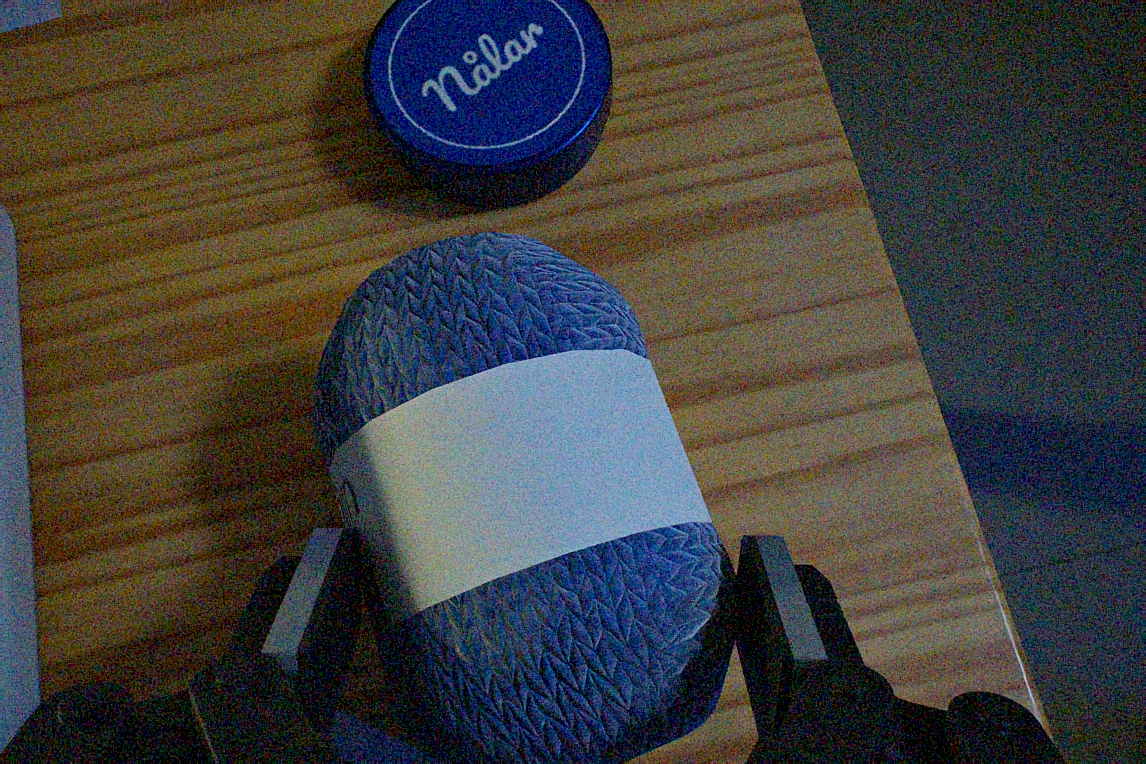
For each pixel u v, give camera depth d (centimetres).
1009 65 112.0
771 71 26.4
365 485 17.7
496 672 15.9
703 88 26.3
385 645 17.7
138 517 23.2
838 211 25.2
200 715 13.3
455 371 17.1
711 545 18.0
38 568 22.9
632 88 26.4
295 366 24.2
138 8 27.5
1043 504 97.1
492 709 16.1
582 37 24.4
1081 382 100.7
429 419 17.0
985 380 101.0
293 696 13.7
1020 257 104.9
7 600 20.3
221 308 24.7
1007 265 104.7
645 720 16.4
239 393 24.1
